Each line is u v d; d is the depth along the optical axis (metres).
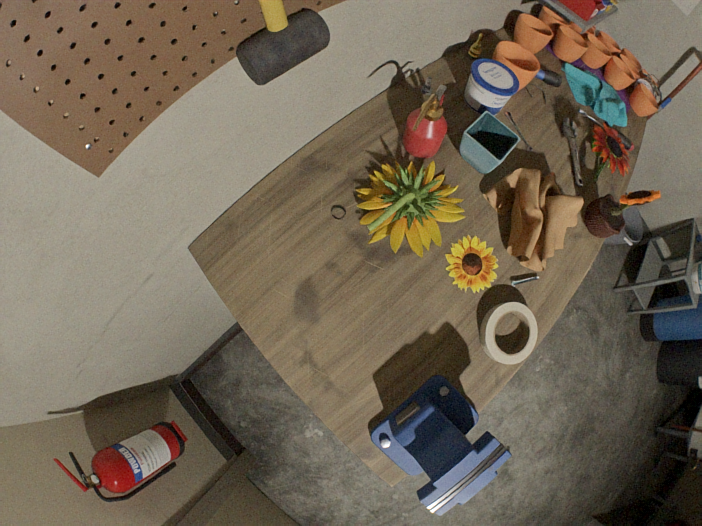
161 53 0.180
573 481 1.034
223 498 0.771
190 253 0.524
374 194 0.486
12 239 0.156
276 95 0.373
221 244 0.494
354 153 0.526
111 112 0.184
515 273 0.469
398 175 0.492
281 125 0.439
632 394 1.129
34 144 0.133
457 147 0.526
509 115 0.540
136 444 0.548
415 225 0.468
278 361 0.448
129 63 0.161
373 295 0.469
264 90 0.348
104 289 0.373
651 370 1.146
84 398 0.510
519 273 0.469
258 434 1.201
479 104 0.515
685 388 1.036
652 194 0.303
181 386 1.158
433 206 0.458
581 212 0.492
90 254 0.301
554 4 0.344
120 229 0.327
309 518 1.085
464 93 0.543
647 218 1.157
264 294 0.473
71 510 0.201
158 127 0.266
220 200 0.476
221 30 0.207
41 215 0.189
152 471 0.538
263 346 0.454
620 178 0.510
